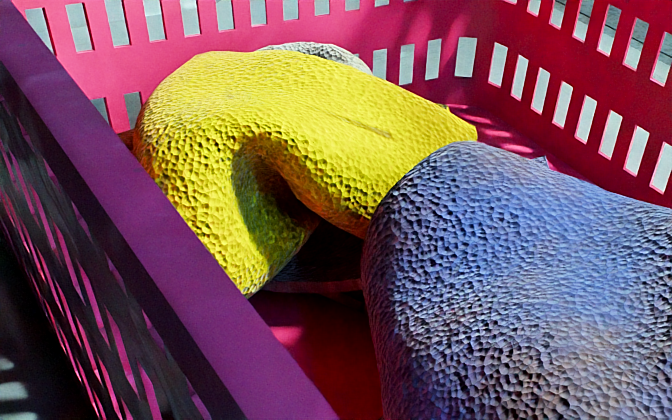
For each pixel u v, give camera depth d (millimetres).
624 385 298
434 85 632
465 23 623
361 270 396
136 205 146
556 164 581
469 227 371
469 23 623
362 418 407
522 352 314
